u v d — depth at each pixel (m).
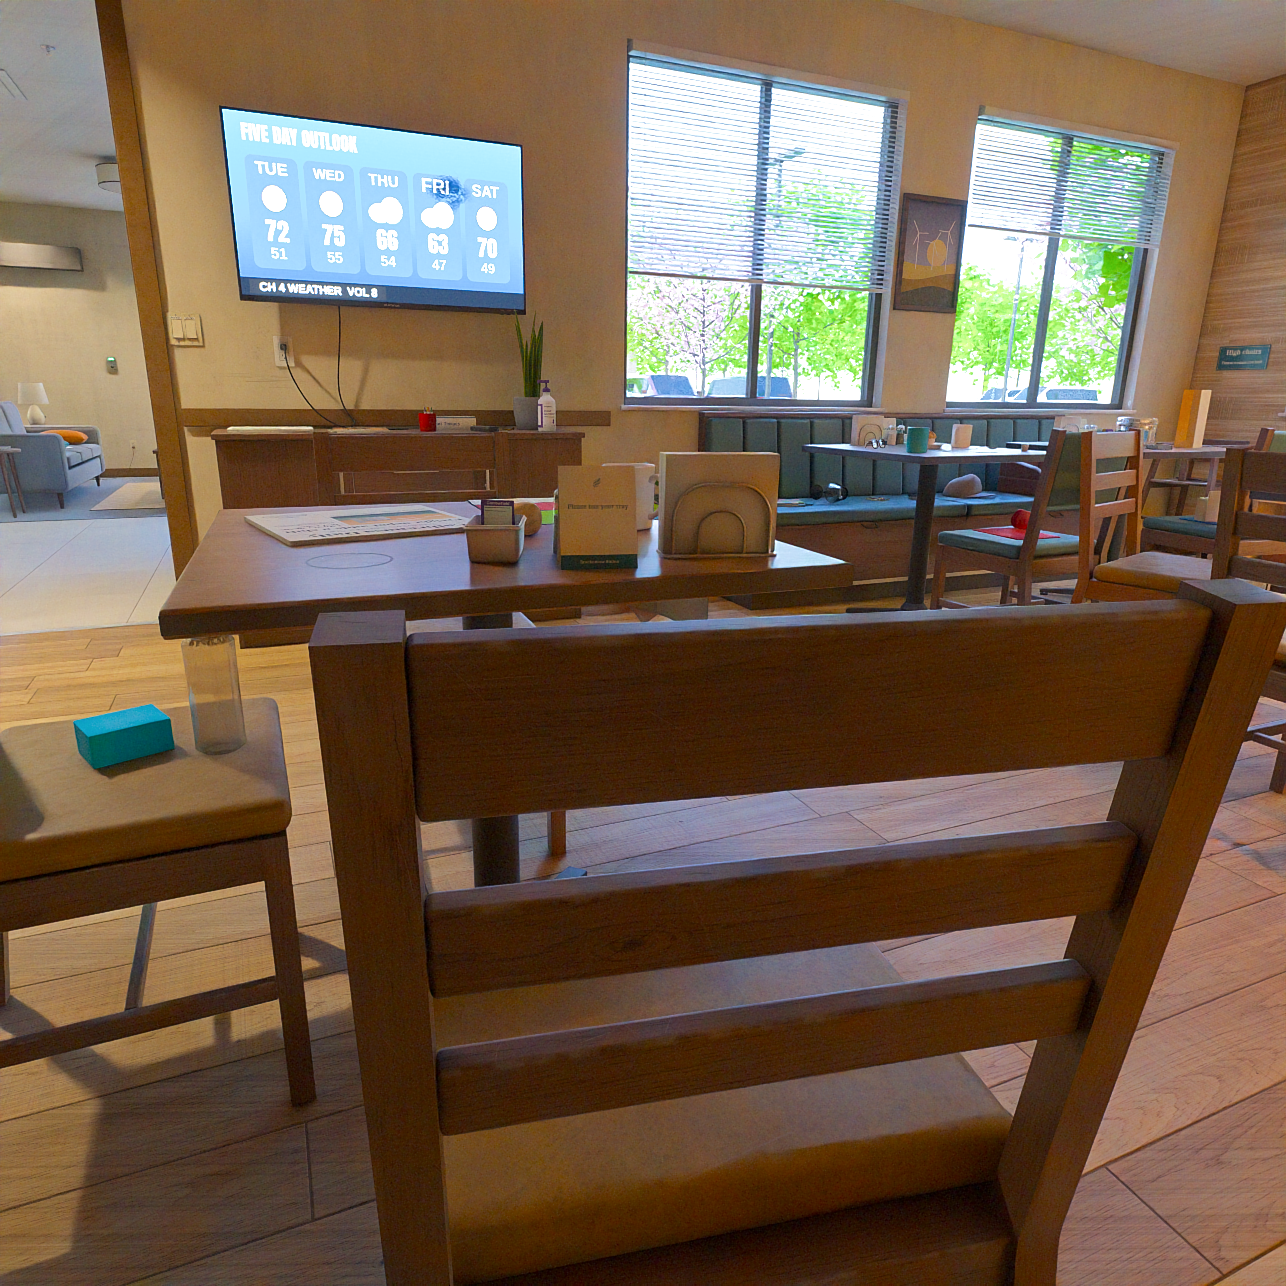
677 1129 0.584
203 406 3.324
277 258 3.219
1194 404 3.872
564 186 3.641
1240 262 5.119
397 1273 0.441
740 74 3.882
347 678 0.306
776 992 0.720
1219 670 0.394
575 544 0.986
